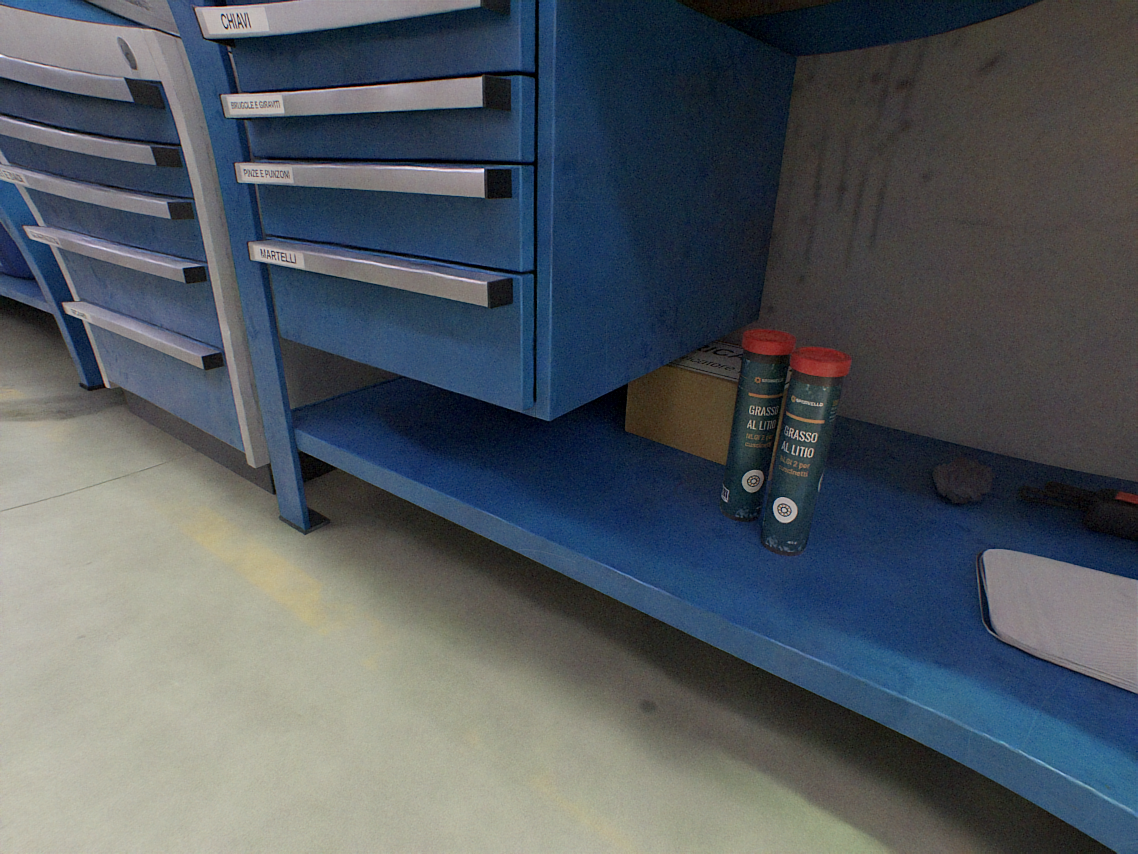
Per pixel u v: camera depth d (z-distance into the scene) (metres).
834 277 1.099
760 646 0.603
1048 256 0.918
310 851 0.596
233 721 0.729
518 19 0.527
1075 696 0.546
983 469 0.815
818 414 0.646
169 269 1.034
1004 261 0.946
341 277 0.793
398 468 0.899
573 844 0.607
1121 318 0.903
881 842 0.620
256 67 0.760
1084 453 0.969
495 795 0.654
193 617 0.890
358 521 1.139
